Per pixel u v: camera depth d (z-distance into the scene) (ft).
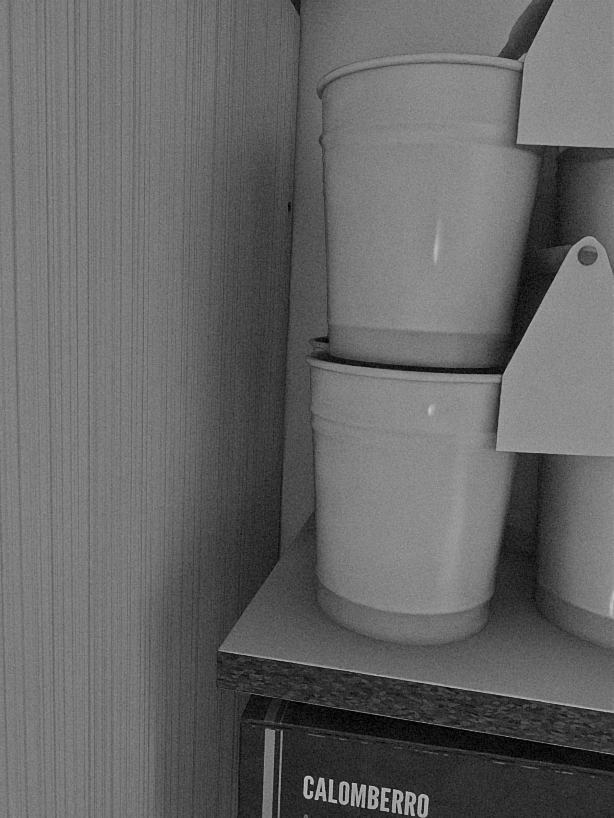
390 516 1.038
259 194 1.537
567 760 0.982
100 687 0.984
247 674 1.031
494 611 1.206
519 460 1.458
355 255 1.053
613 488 1.047
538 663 1.040
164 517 1.161
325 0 1.780
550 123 0.958
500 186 0.996
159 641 1.183
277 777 1.054
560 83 0.949
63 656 0.878
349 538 1.082
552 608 1.171
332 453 1.081
